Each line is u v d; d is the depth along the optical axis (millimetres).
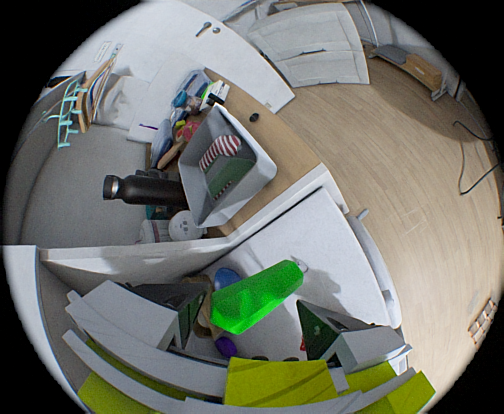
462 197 339
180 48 389
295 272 116
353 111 807
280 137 259
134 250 183
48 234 180
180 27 230
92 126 440
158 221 430
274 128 265
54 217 217
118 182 236
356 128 821
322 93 930
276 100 1081
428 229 561
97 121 456
